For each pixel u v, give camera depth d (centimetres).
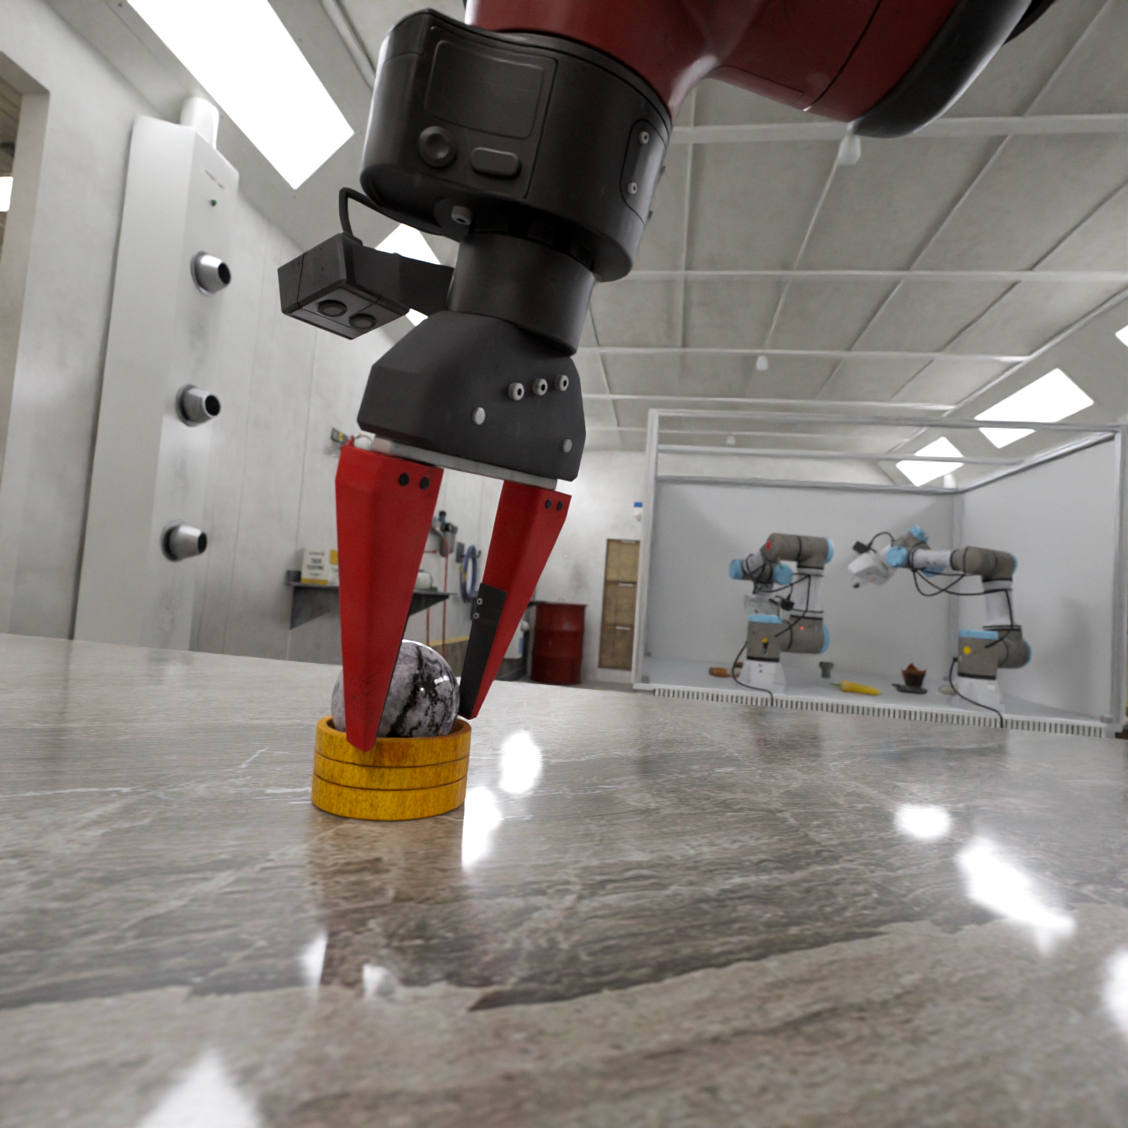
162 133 188.6
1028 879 24.8
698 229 314.3
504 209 23.1
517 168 21.7
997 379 471.7
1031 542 209.5
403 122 21.6
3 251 162.0
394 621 24.2
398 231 304.5
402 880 21.0
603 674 781.3
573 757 39.0
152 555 185.6
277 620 274.4
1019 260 320.7
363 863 22.1
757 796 33.5
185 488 196.6
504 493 30.2
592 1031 14.3
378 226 293.5
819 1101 12.7
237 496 244.1
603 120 22.1
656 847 25.5
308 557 281.2
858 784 37.4
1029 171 257.9
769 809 31.4
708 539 274.1
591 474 799.9
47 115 162.9
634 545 788.8
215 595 235.4
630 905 20.4
